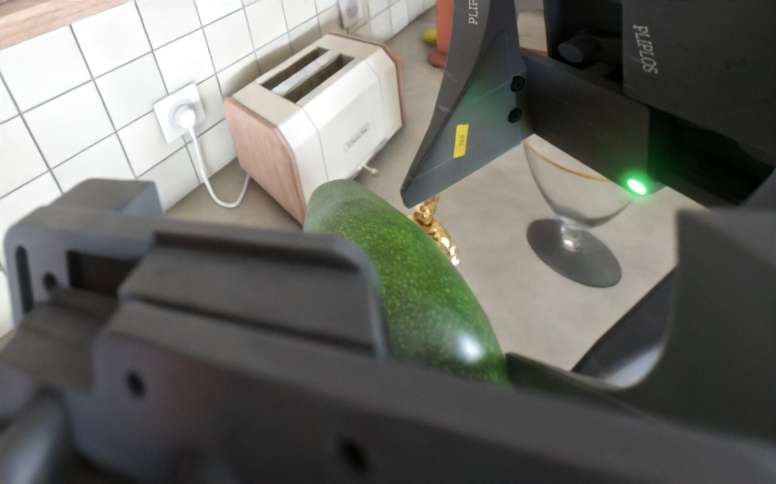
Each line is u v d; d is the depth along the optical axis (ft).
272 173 1.614
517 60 0.481
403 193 0.496
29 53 1.403
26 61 1.399
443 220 1.462
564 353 1.012
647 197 1.348
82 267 0.165
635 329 0.268
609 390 0.174
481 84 0.471
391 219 0.400
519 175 1.566
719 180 0.358
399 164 1.788
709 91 0.303
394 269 0.337
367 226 0.389
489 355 0.291
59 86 1.485
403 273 0.332
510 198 1.479
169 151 1.849
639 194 0.410
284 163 1.458
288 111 1.539
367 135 1.757
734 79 0.284
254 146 1.679
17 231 0.174
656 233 1.231
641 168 0.394
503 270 1.241
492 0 0.440
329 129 1.555
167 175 1.857
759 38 0.260
